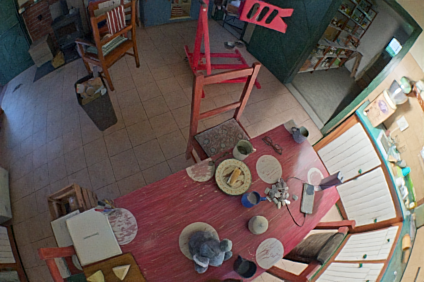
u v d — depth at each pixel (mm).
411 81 645
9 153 1241
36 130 1465
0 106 1317
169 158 1612
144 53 2251
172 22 2822
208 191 790
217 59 2393
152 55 2246
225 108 1130
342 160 1421
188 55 2139
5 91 1597
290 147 974
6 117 1417
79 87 1199
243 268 643
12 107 1509
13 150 1275
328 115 2312
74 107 1688
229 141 1185
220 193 794
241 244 699
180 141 1706
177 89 2001
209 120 1867
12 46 1249
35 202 1138
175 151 1652
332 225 671
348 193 1410
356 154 1238
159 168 1554
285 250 702
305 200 822
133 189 1430
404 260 470
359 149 1194
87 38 2353
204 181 808
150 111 1809
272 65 2360
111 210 629
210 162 848
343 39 2348
